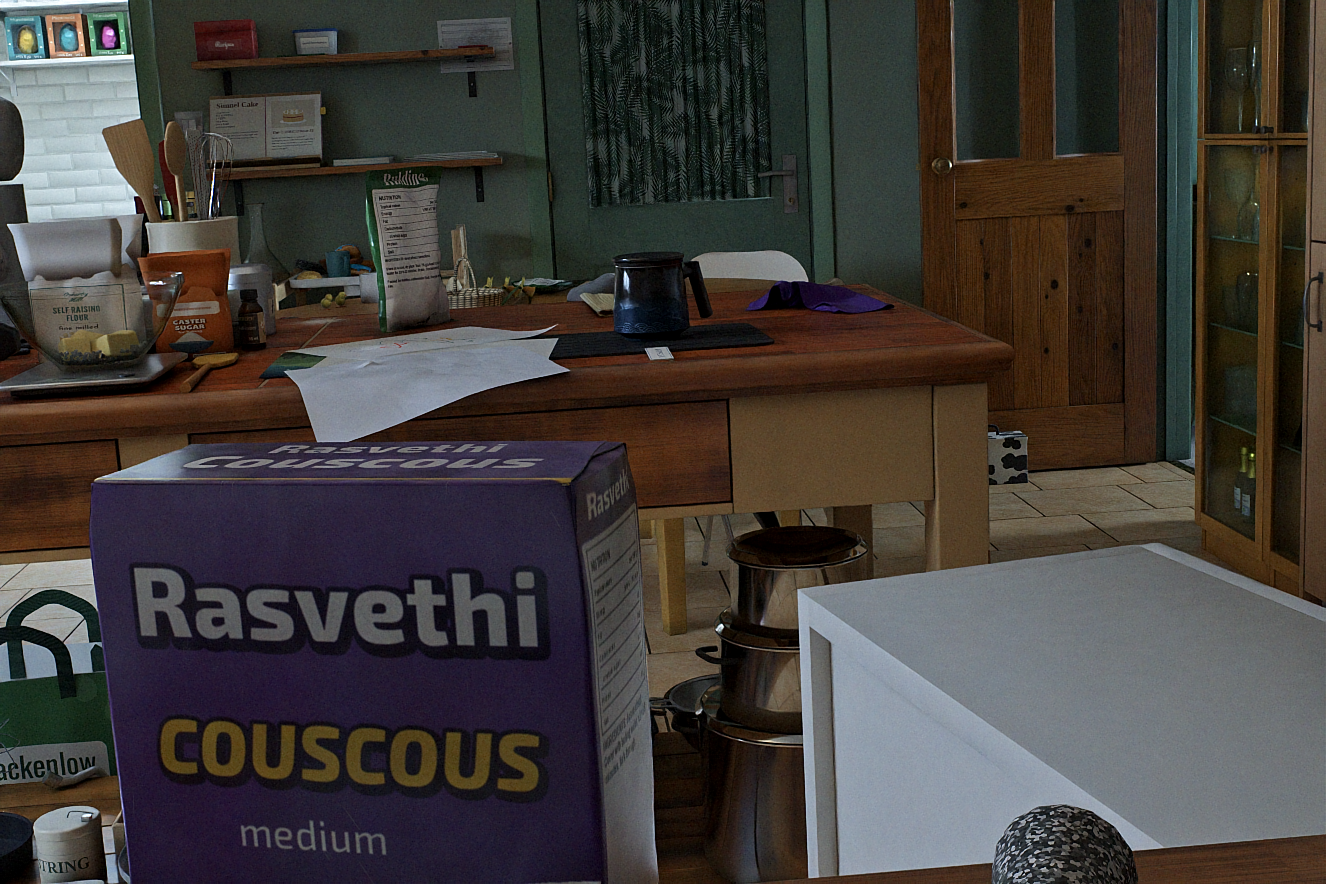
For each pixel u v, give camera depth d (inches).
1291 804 35.73
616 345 75.98
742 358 70.55
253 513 13.55
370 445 14.92
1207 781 37.18
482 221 206.52
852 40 206.06
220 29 191.89
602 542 13.43
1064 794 37.94
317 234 205.24
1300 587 132.64
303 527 13.45
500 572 13.11
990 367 71.19
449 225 206.30
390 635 13.44
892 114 208.10
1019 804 41.75
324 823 13.93
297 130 197.08
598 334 80.57
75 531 70.36
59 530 70.30
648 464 71.78
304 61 192.09
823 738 54.43
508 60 203.04
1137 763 38.41
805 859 79.80
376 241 86.67
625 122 205.08
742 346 73.96
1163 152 203.91
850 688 52.49
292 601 13.61
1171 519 181.23
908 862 49.27
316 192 204.31
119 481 13.85
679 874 83.48
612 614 13.65
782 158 207.99
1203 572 53.76
